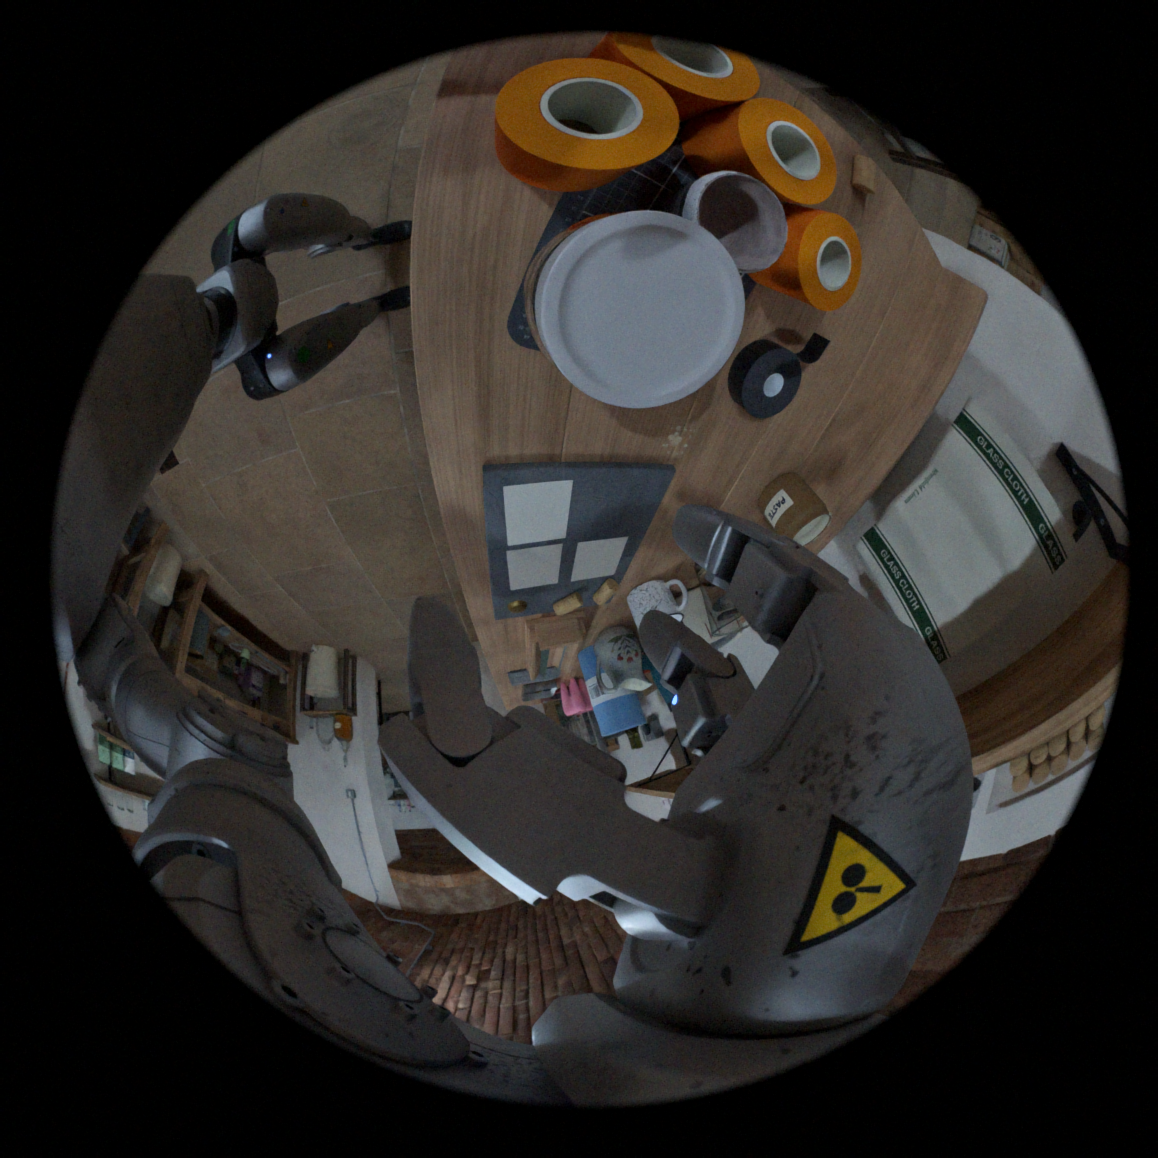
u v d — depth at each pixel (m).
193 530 0.704
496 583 0.415
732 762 0.051
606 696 0.700
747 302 0.184
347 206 0.235
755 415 0.272
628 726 0.656
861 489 0.382
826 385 0.275
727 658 0.126
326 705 1.938
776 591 0.074
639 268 0.088
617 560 0.453
